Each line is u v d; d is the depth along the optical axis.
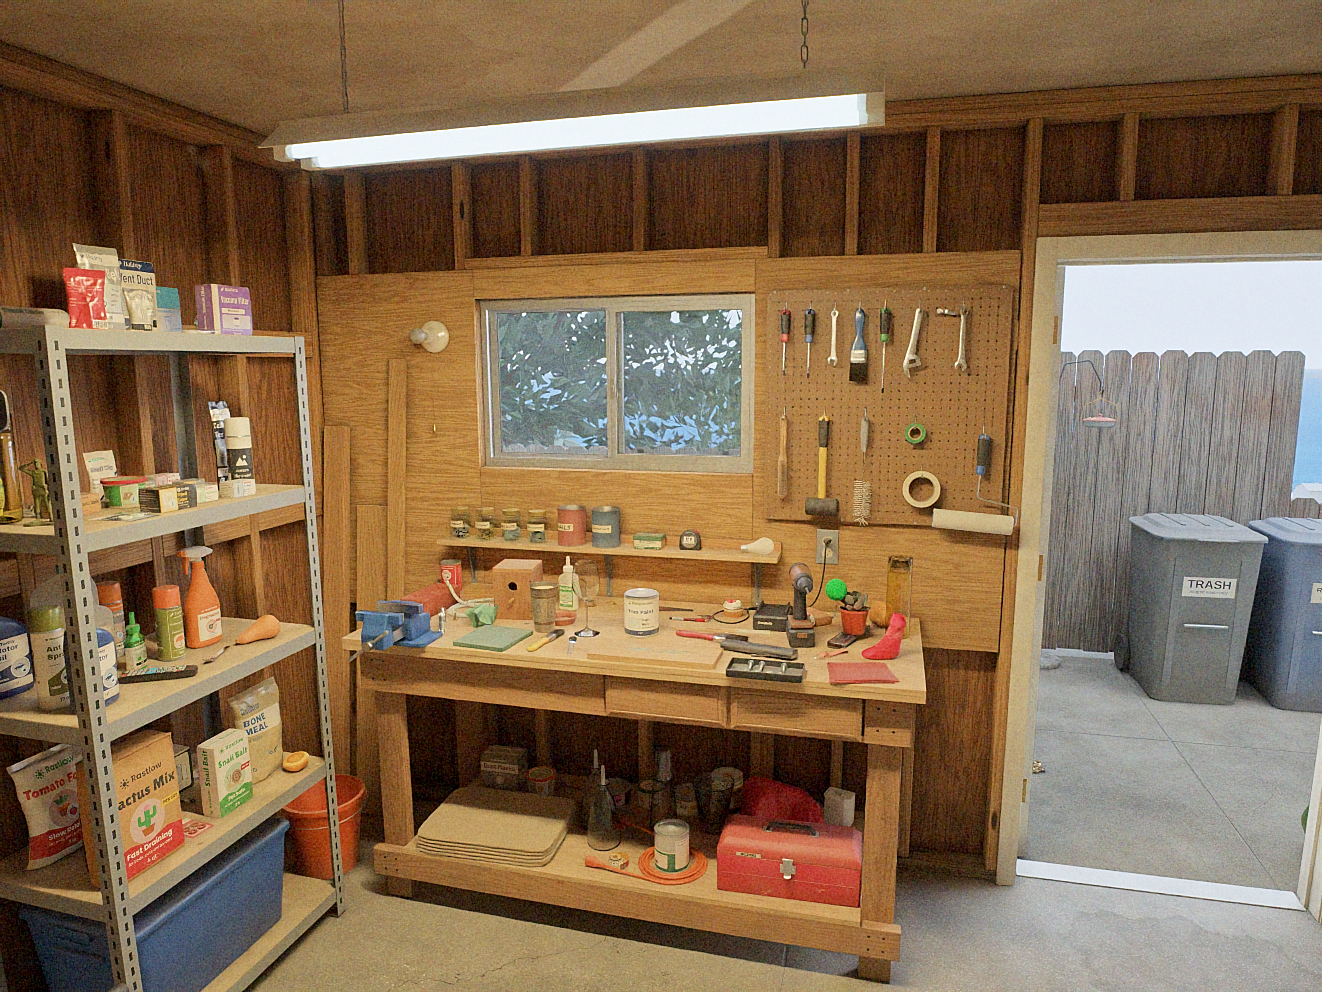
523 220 2.894
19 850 2.065
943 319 2.559
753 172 2.747
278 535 3.117
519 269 2.912
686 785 2.952
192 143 2.646
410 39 2.027
